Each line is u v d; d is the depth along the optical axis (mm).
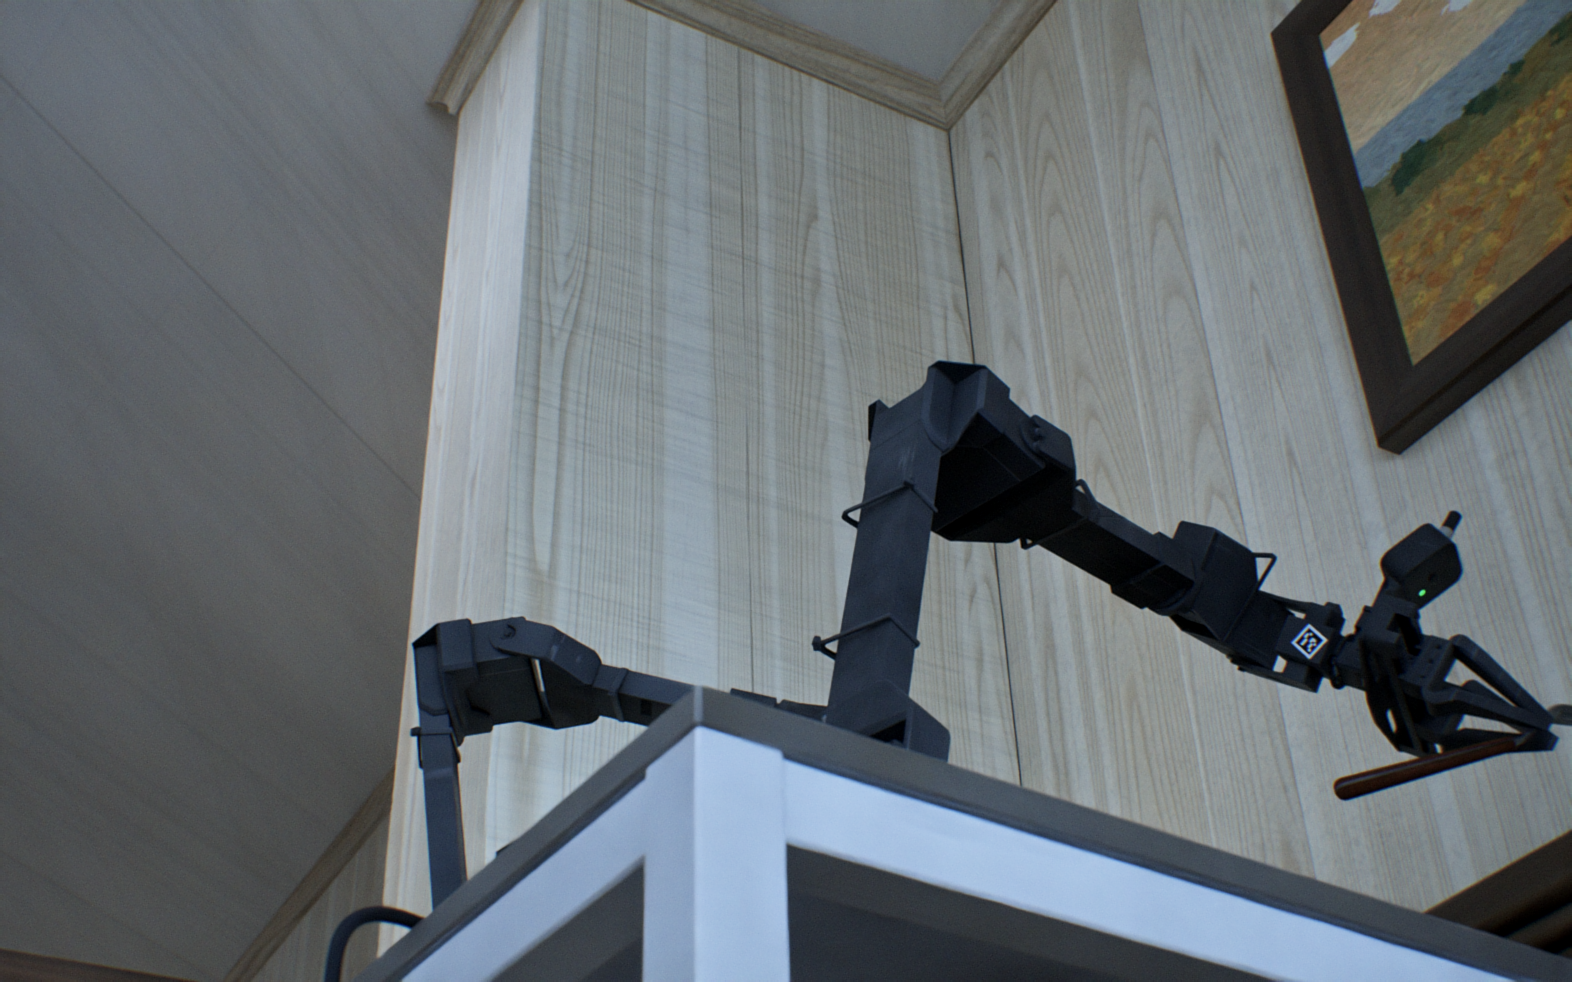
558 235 2335
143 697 4077
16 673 3990
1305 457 1946
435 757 1401
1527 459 1686
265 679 4038
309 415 3378
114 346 3224
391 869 2086
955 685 2260
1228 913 757
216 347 3234
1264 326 2062
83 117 2836
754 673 2122
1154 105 2372
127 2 2677
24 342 3209
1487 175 1796
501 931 734
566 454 2157
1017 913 701
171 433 3405
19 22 2698
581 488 2142
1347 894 802
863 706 1022
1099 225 2408
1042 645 2267
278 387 3318
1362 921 798
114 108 2824
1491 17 1850
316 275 3108
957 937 792
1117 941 723
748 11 2708
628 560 2120
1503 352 1716
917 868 678
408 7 2699
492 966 731
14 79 2776
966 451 1212
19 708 4095
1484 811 1622
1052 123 2582
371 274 3110
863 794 681
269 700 4102
